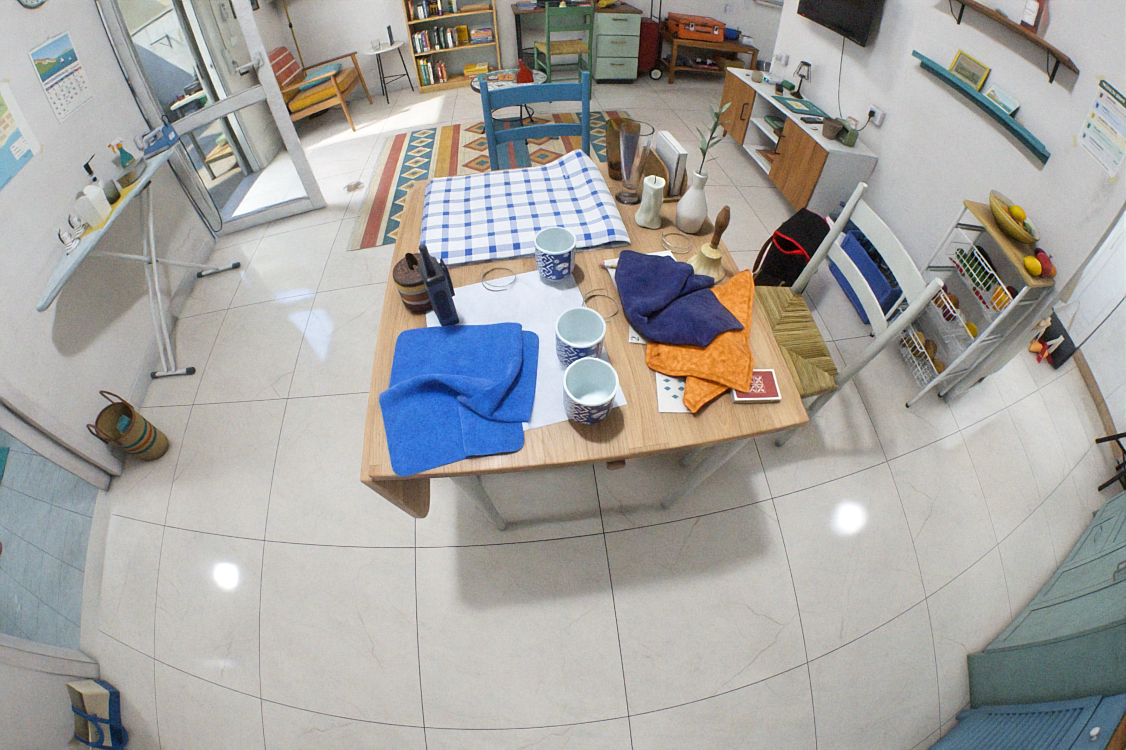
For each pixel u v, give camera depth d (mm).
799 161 1794
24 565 845
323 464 1350
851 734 648
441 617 1050
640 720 832
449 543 1189
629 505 1237
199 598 1010
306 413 1476
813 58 1781
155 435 1293
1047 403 1172
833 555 1048
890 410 1331
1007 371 1347
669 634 986
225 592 1040
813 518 1137
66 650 613
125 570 1013
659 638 982
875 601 917
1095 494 726
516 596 1087
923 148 1223
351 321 1740
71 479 1225
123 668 742
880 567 984
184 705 733
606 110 2908
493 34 3200
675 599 1048
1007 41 518
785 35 1946
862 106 1541
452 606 1071
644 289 724
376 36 3046
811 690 792
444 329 717
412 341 713
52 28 531
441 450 593
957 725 457
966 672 612
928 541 987
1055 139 493
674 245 833
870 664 787
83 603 859
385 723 834
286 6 2544
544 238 758
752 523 1160
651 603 1049
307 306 1814
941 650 717
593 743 800
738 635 953
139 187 1194
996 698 404
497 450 584
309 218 2260
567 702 885
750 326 692
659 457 1325
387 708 865
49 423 886
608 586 1091
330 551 1165
